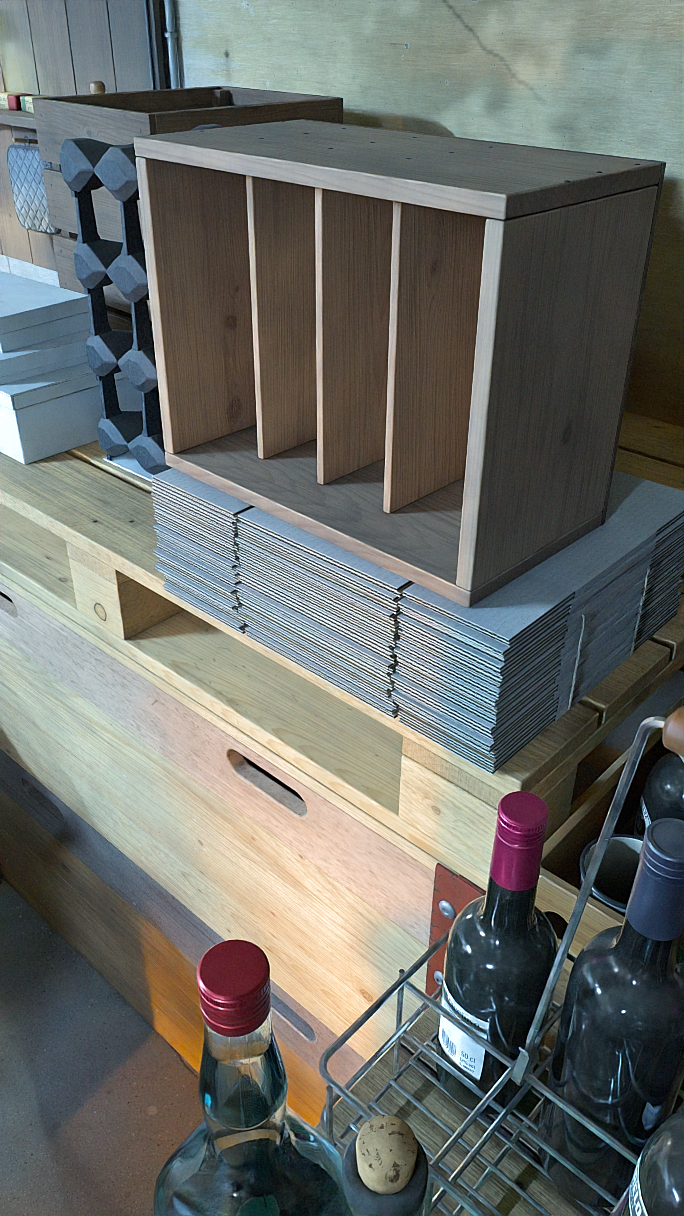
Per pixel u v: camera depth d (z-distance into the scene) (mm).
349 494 883
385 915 992
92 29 1952
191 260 883
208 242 889
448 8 1453
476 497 697
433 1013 734
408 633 783
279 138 806
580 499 815
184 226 864
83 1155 1488
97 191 1405
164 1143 1504
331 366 845
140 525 1143
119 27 1896
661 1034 510
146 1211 1420
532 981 584
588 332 719
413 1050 709
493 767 779
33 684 1407
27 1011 1698
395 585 777
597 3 1305
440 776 844
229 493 912
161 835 1306
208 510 904
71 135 1399
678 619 977
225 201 885
